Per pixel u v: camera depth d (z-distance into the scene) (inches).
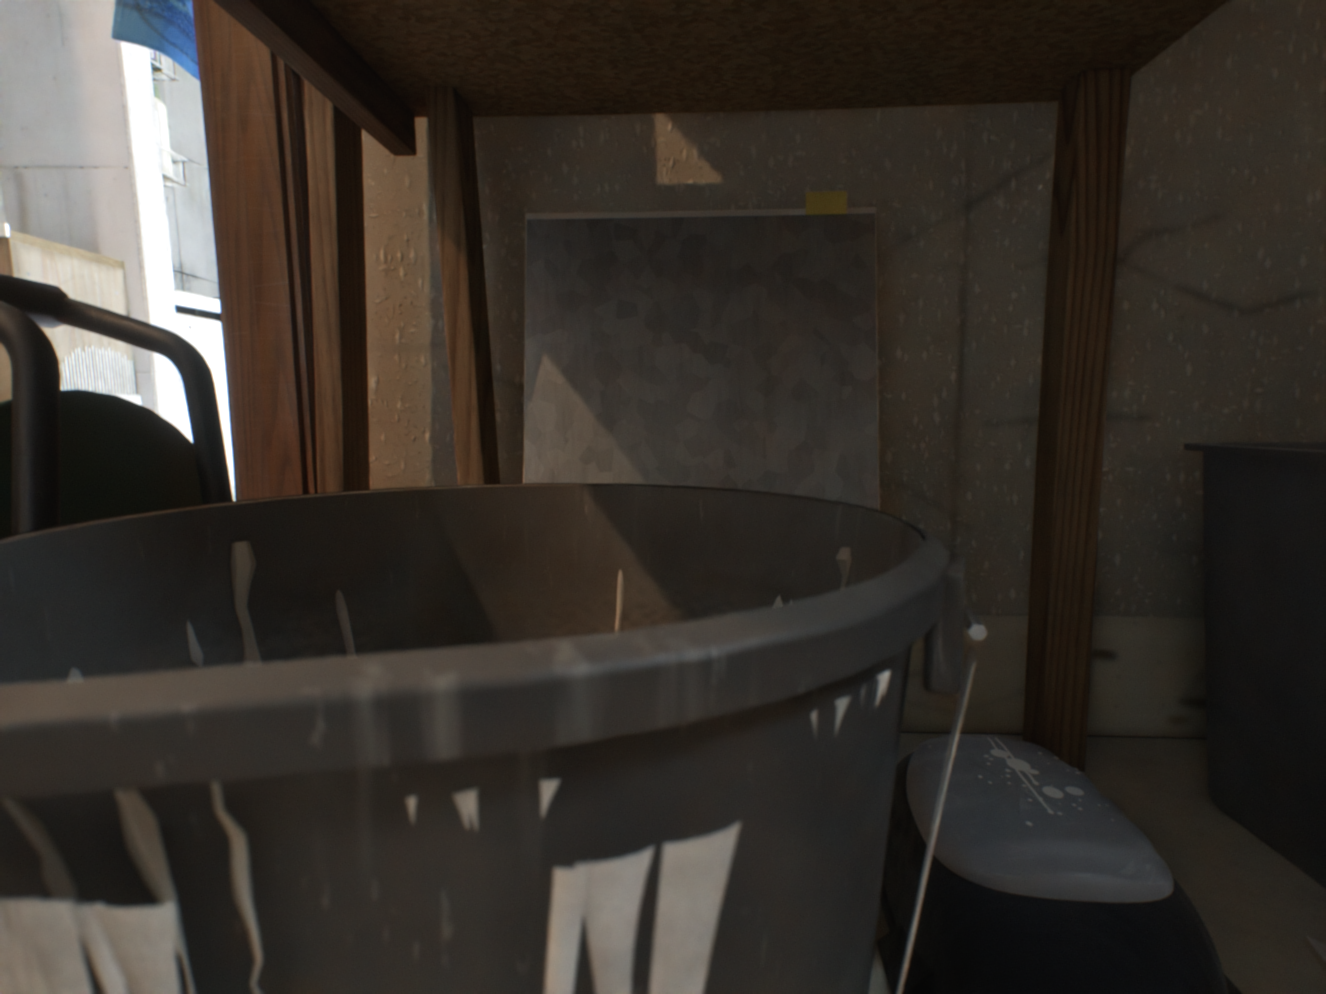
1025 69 19.11
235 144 22.77
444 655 3.82
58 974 3.62
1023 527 23.72
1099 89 19.15
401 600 12.48
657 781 4.44
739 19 16.52
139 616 9.28
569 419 21.42
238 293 23.39
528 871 4.24
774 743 4.88
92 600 8.64
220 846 3.92
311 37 15.79
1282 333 22.74
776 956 5.33
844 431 21.08
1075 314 19.80
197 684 3.52
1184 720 23.63
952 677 6.30
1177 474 23.34
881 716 5.97
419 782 3.98
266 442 23.70
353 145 21.09
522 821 4.17
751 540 11.70
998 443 23.44
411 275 23.56
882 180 22.66
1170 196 22.40
